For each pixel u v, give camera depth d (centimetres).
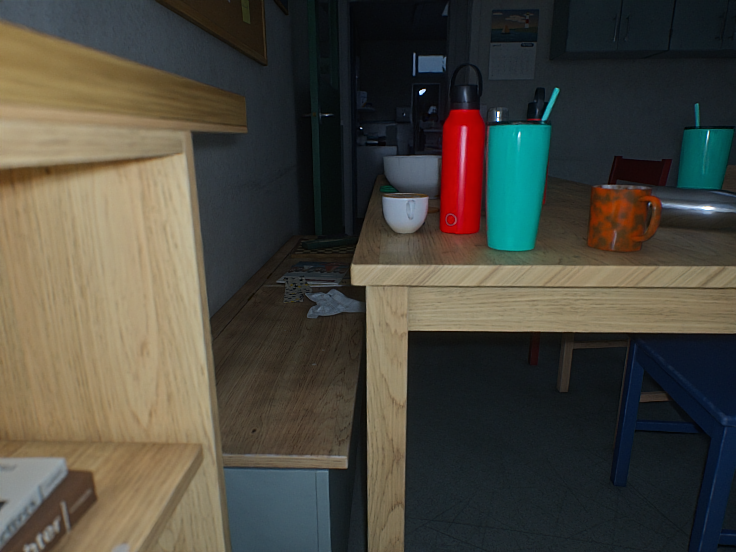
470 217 85.7
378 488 77.2
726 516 122.3
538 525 119.7
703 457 145.0
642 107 328.2
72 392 49.5
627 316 70.3
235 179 154.4
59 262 45.9
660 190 92.8
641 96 326.4
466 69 329.4
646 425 128.4
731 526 119.2
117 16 86.6
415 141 603.9
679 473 138.1
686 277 64.4
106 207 44.3
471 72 325.3
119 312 47.0
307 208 294.2
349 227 479.4
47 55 25.6
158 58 102.2
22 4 64.1
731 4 282.7
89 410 50.0
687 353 109.0
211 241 133.6
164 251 45.2
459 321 71.4
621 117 330.3
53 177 43.8
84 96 28.8
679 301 69.4
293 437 78.8
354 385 95.4
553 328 71.2
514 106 330.8
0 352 48.6
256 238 179.6
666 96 325.8
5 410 50.3
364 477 137.1
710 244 77.3
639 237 70.1
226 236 146.1
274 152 207.5
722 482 88.4
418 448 149.9
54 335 47.9
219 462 52.1
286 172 232.4
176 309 46.7
